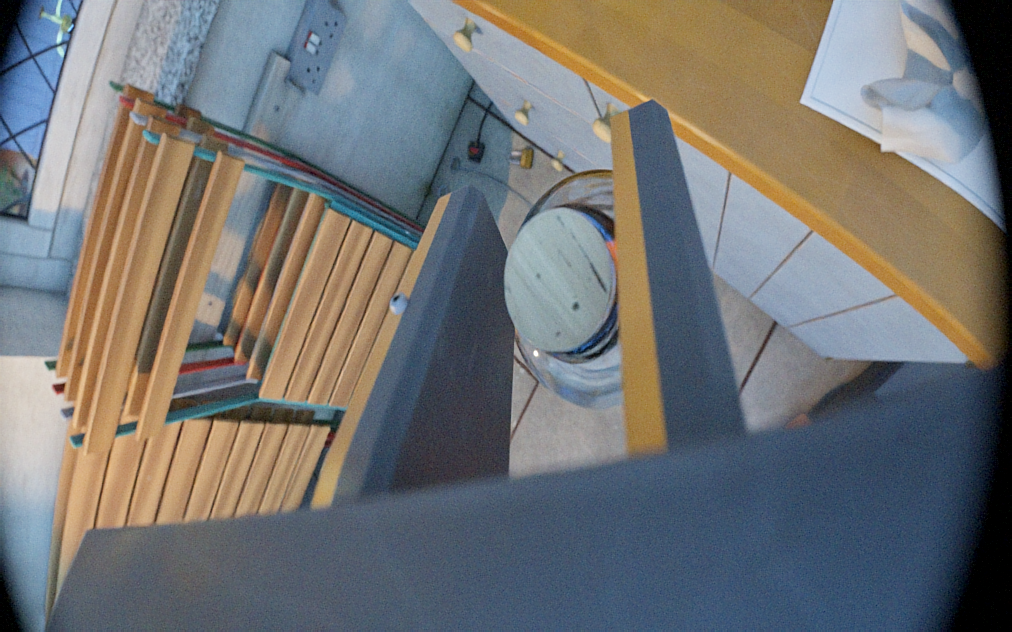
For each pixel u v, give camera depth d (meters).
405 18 1.153
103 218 0.639
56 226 0.869
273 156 0.897
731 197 0.537
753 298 0.976
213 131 0.744
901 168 0.306
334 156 1.170
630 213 0.054
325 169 1.165
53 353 0.802
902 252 0.304
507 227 1.406
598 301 0.061
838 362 1.019
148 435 0.757
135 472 0.914
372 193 1.339
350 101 1.134
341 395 1.159
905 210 0.304
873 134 0.313
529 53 0.607
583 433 1.280
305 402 1.106
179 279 0.692
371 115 1.208
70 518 0.842
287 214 0.988
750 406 1.101
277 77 0.920
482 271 0.079
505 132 1.422
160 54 0.783
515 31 0.468
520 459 1.357
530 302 0.064
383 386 0.056
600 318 0.061
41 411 0.809
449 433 0.060
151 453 0.925
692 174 0.570
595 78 0.429
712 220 0.687
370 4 1.053
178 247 0.720
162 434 0.927
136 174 0.603
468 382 0.067
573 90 0.616
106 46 0.813
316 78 0.986
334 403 1.154
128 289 0.612
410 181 1.450
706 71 0.371
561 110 0.756
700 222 0.750
